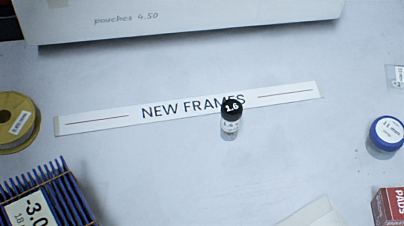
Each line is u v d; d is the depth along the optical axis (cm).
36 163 54.9
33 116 55.1
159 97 61.3
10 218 43.2
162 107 60.3
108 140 57.5
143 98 60.9
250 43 67.4
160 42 65.4
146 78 62.4
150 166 56.7
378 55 69.5
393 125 59.8
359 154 61.3
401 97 66.5
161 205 54.7
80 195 45.3
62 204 46.2
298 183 58.3
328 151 60.9
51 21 55.4
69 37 57.9
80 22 56.5
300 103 63.8
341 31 70.7
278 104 63.1
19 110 55.3
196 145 58.8
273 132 61.1
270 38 68.3
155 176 56.2
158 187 55.6
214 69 64.5
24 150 55.4
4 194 44.2
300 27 70.0
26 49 62.0
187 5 58.3
